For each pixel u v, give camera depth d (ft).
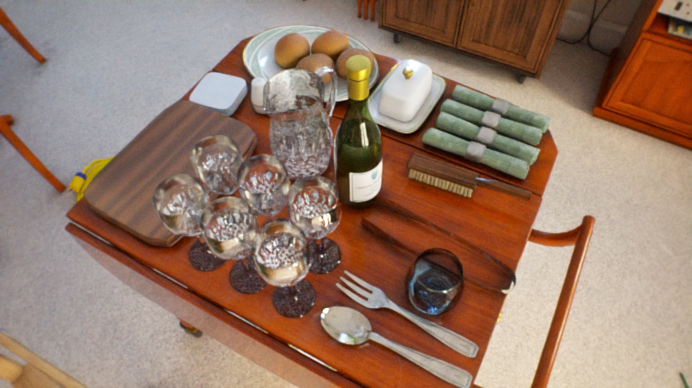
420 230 2.717
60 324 4.942
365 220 2.664
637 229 5.463
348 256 2.633
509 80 6.910
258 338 2.446
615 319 4.863
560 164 6.022
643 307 4.927
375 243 2.675
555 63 7.110
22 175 6.091
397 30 6.963
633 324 4.827
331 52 3.388
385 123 3.127
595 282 5.102
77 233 2.821
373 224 2.636
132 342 4.827
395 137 3.116
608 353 4.667
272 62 3.528
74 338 4.855
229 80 3.337
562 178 5.897
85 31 7.799
